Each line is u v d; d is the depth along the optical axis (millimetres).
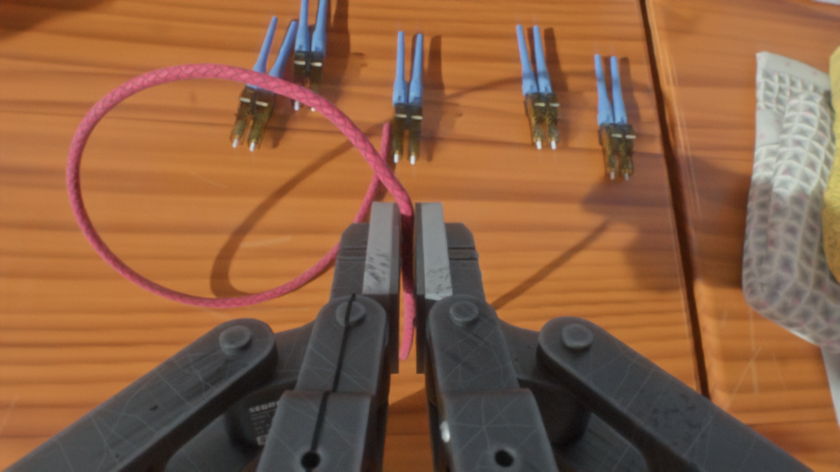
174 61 196
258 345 82
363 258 111
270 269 179
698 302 205
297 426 64
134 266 172
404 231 121
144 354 165
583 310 192
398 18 217
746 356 197
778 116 224
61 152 179
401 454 168
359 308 88
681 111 226
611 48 230
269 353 81
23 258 167
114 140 183
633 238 204
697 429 70
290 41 200
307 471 59
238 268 177
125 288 169
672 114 227
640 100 224
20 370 158
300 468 59
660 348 193
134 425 70
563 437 88
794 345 202
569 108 217
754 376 195
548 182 205
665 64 234
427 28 218
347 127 113
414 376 176
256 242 181
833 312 185
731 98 233
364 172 194
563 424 86
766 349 199
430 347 88
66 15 194
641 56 232
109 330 165
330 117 112
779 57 239
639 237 205
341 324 86
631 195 210
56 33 191
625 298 196
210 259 176
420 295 95
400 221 126
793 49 248
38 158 177
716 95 232
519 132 210
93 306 166
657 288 199
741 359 196
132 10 199
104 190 178
